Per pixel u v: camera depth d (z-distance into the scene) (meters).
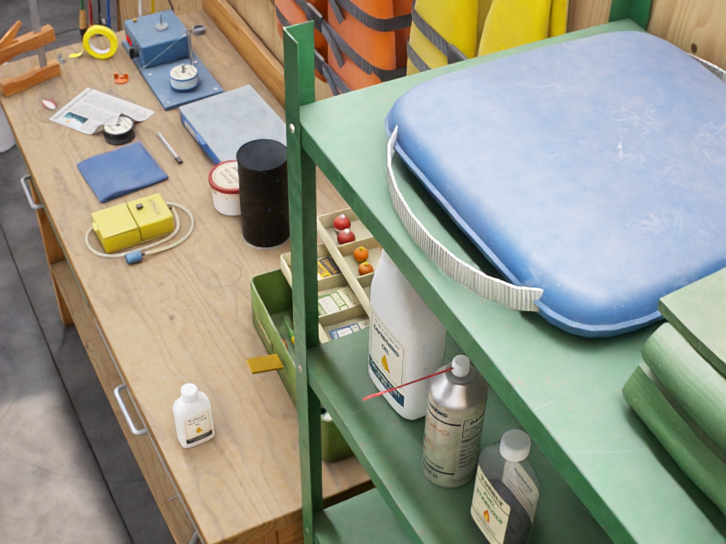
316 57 1.990
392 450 1.311
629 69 1.130
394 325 1.262
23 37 2.533
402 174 1.086
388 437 1.325
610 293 0.893
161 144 2.439
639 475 0.823
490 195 0.979
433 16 1.612
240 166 2.071
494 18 1.470
